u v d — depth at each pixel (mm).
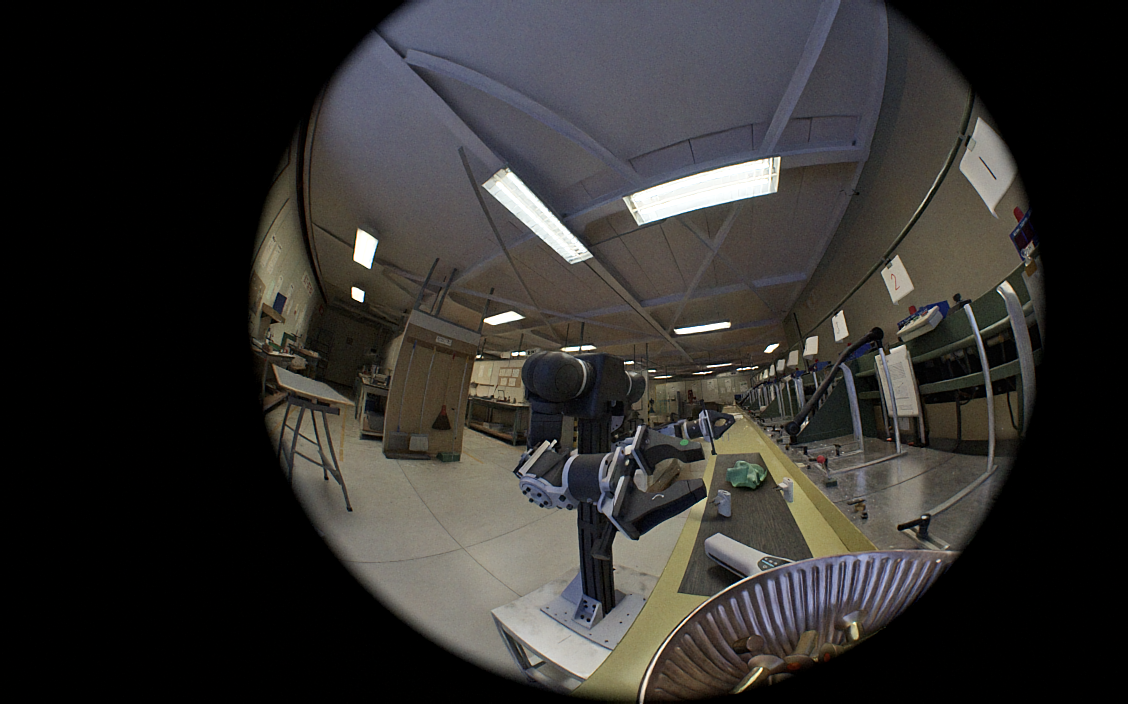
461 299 3691
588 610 226
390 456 1238
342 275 2090
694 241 2554
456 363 2552
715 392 10290
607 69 867
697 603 140
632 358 8627
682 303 3764
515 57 664
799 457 593
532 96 953
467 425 4128
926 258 809
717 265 3025
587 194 1883
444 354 2397
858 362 775
